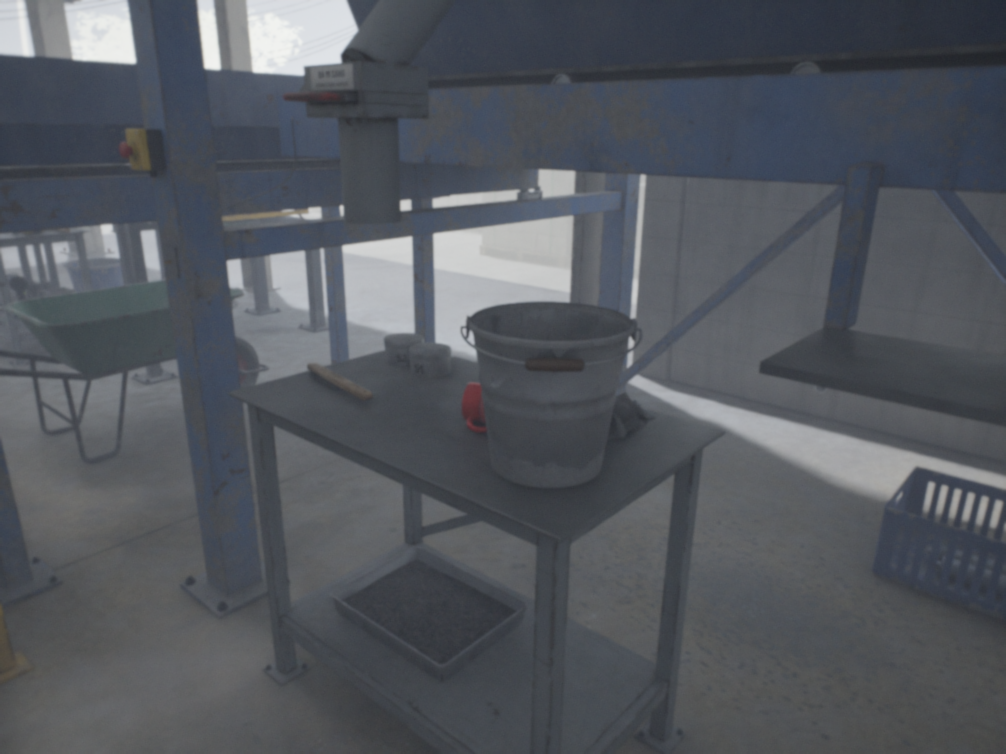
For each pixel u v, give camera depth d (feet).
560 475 4.010
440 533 8.494
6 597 7.189
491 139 6.291
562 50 6.126
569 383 3.764
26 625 6.860
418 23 3.948
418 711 5.090
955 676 6.329
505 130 6.169
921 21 4.440
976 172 4.080
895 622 7.022
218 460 6.806
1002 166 3.997
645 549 8.209
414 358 5.824
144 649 6.560
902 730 5.750
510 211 9.237
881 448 10.910
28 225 6.755
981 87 3.975
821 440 11.174
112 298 11.472
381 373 5.941
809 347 4.172
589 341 3.666
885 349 4.148
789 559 8.044
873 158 4.400
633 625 6.943
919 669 6.408
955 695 6.115
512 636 5.853
